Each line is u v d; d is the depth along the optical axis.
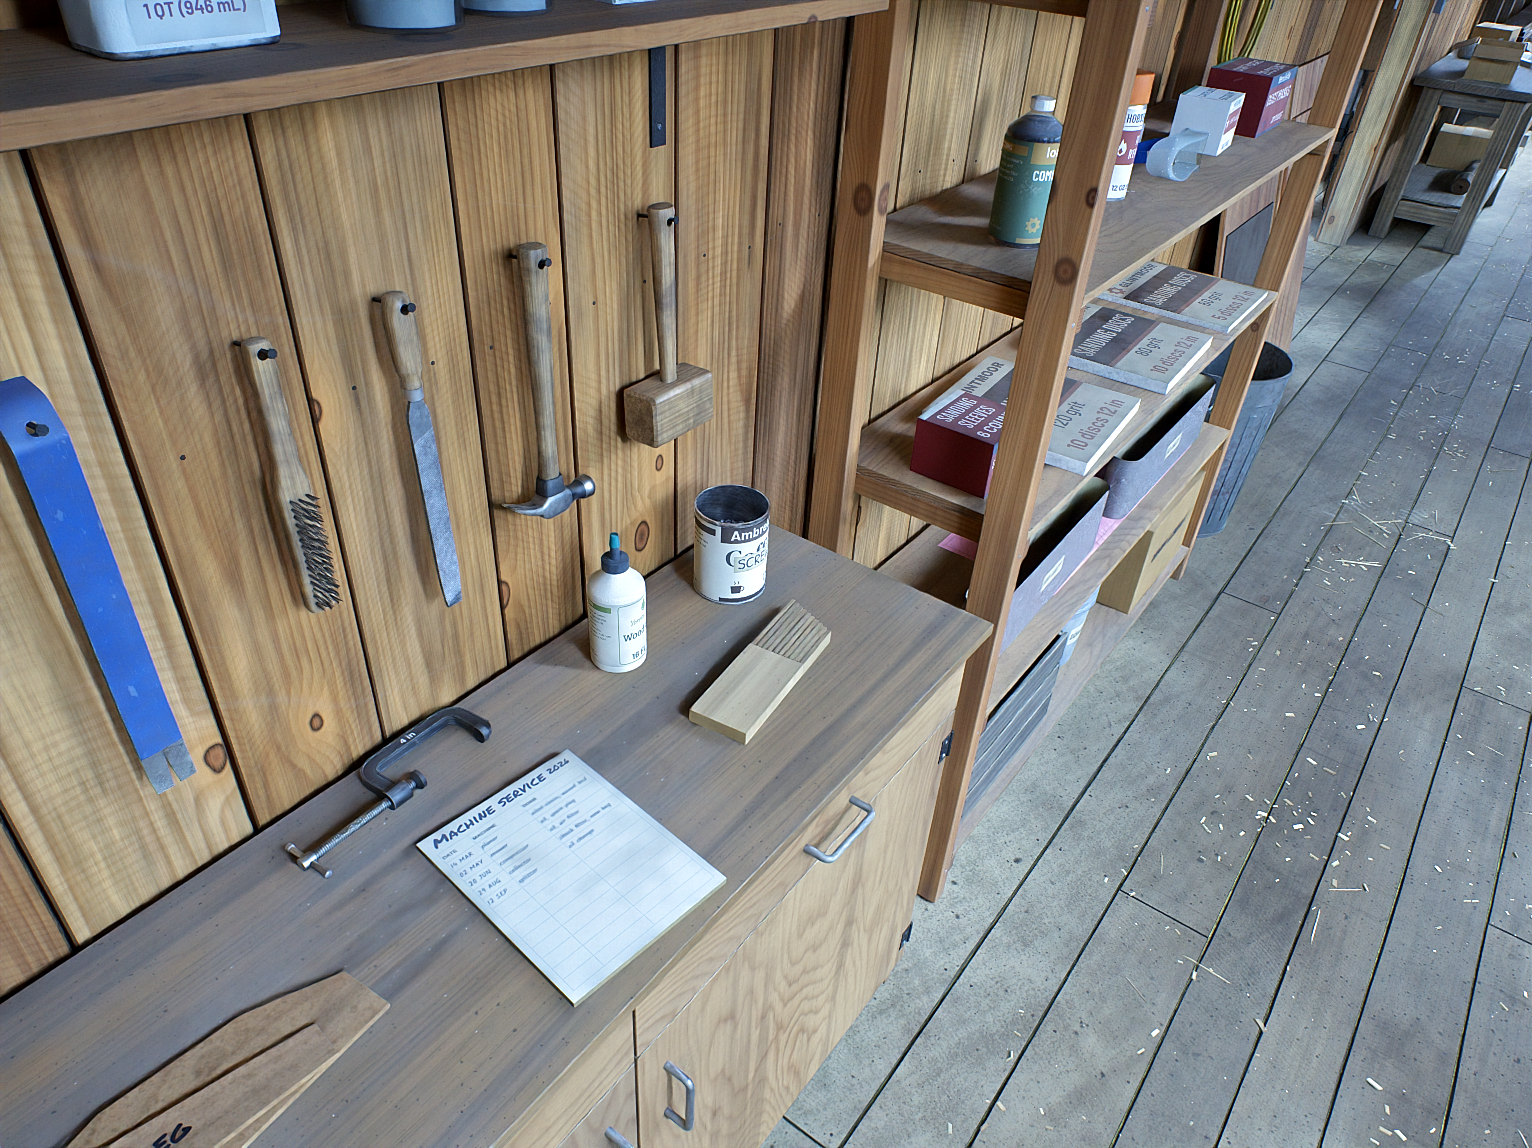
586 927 1.035
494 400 1.170
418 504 1.140
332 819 1.136
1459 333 4.864
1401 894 2.214
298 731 1.127
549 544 1.343
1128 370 2.100
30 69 0.603
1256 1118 1.806
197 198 0.831
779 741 1.268
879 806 1.447
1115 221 1.703
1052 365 1.449
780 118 1.387
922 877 2.113
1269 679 2.764
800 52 1.367
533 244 1.087
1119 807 2.370
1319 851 2.298
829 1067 1.839
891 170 1.665
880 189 1.498
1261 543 3.303
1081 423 1.899
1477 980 2.054
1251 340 2.681
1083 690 2.688
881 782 1.412
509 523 1.268
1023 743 2.336
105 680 0.884
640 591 1.300
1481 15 6.773
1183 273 2.624
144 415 0.864
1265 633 2.925
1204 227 3.343
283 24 0.758
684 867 1.100
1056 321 1.417
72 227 0.768
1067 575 2.200
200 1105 0.872
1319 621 2.984
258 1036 0.929
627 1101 1.125
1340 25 2.281
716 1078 1.335
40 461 0.769
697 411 1.364
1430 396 4.276
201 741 1.032
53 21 0.711
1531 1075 1.898
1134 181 1.909
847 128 1.475
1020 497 1.575
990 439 1.670
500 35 0.768
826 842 1.324
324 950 1.008
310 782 1.169
